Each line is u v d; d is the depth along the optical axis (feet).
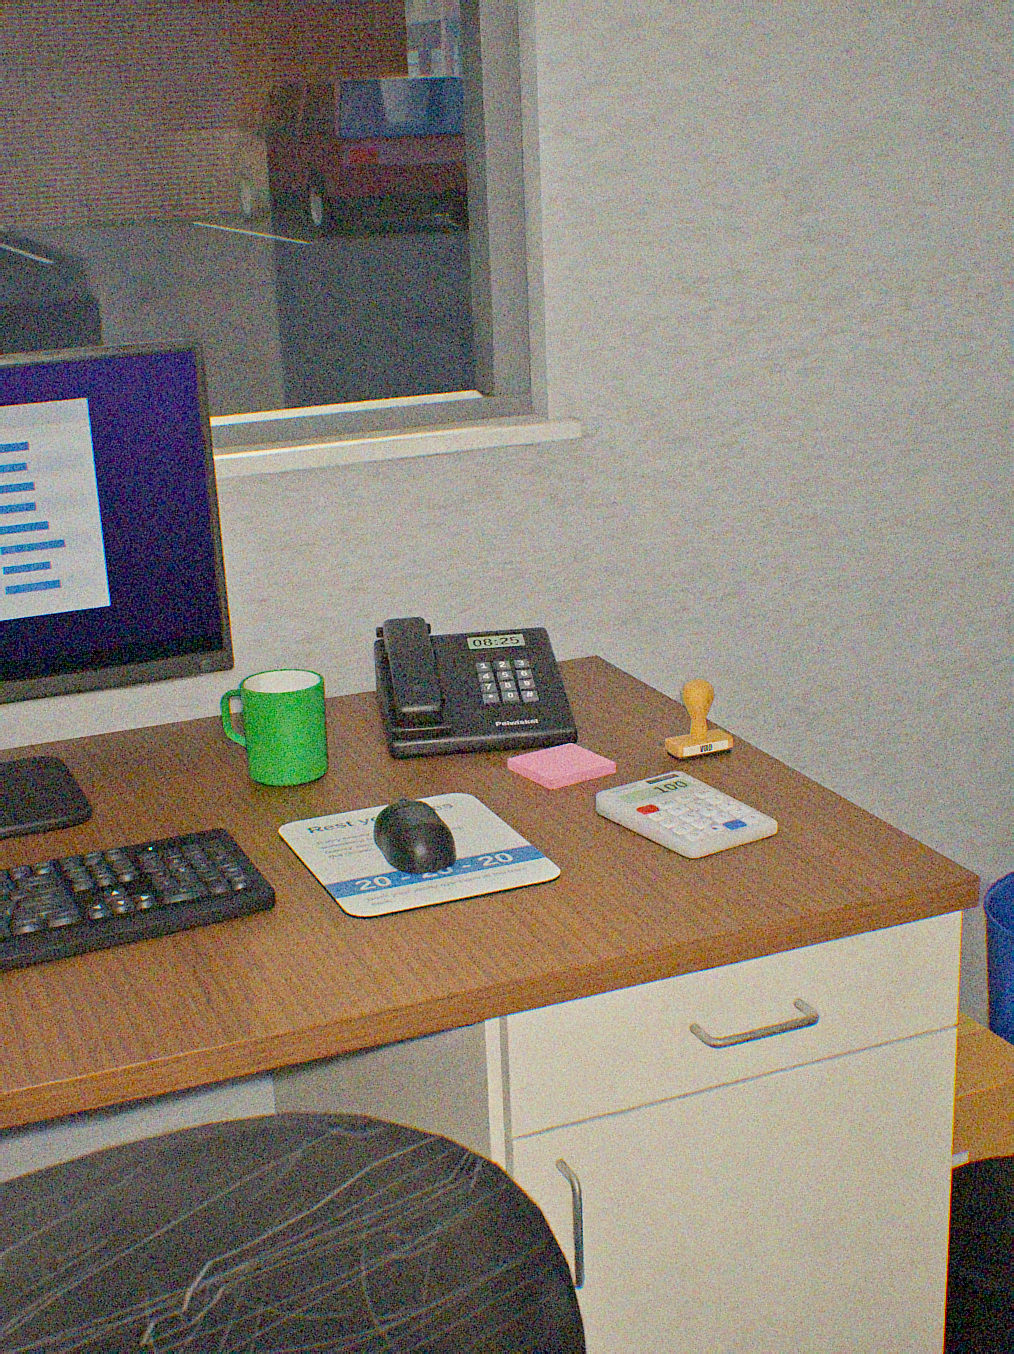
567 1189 4.964
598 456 7.101
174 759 6.321
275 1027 4.461
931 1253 5.533
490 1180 2.195
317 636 6.855
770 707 7.685
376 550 6.857
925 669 7.936
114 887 5.151
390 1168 2.076
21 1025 4.517
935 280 7.468
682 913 4.986
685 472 7.259
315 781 6.063
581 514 7.136
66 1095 4.271
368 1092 5.954
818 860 5.286
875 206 7.279
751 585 7.502
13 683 5.780
